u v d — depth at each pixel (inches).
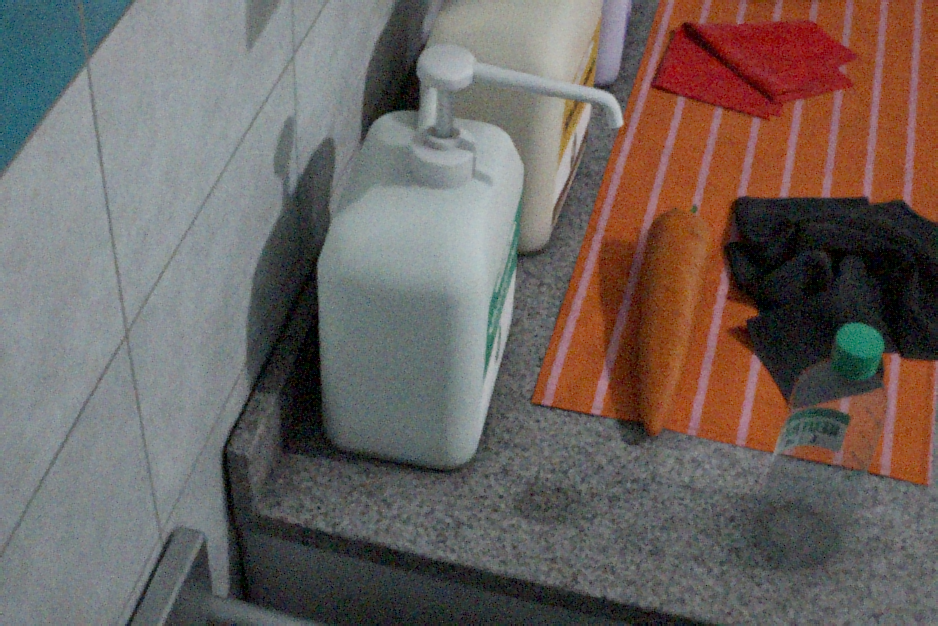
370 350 45.17
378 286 43.40
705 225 54.49
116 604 38.93
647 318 51.80
